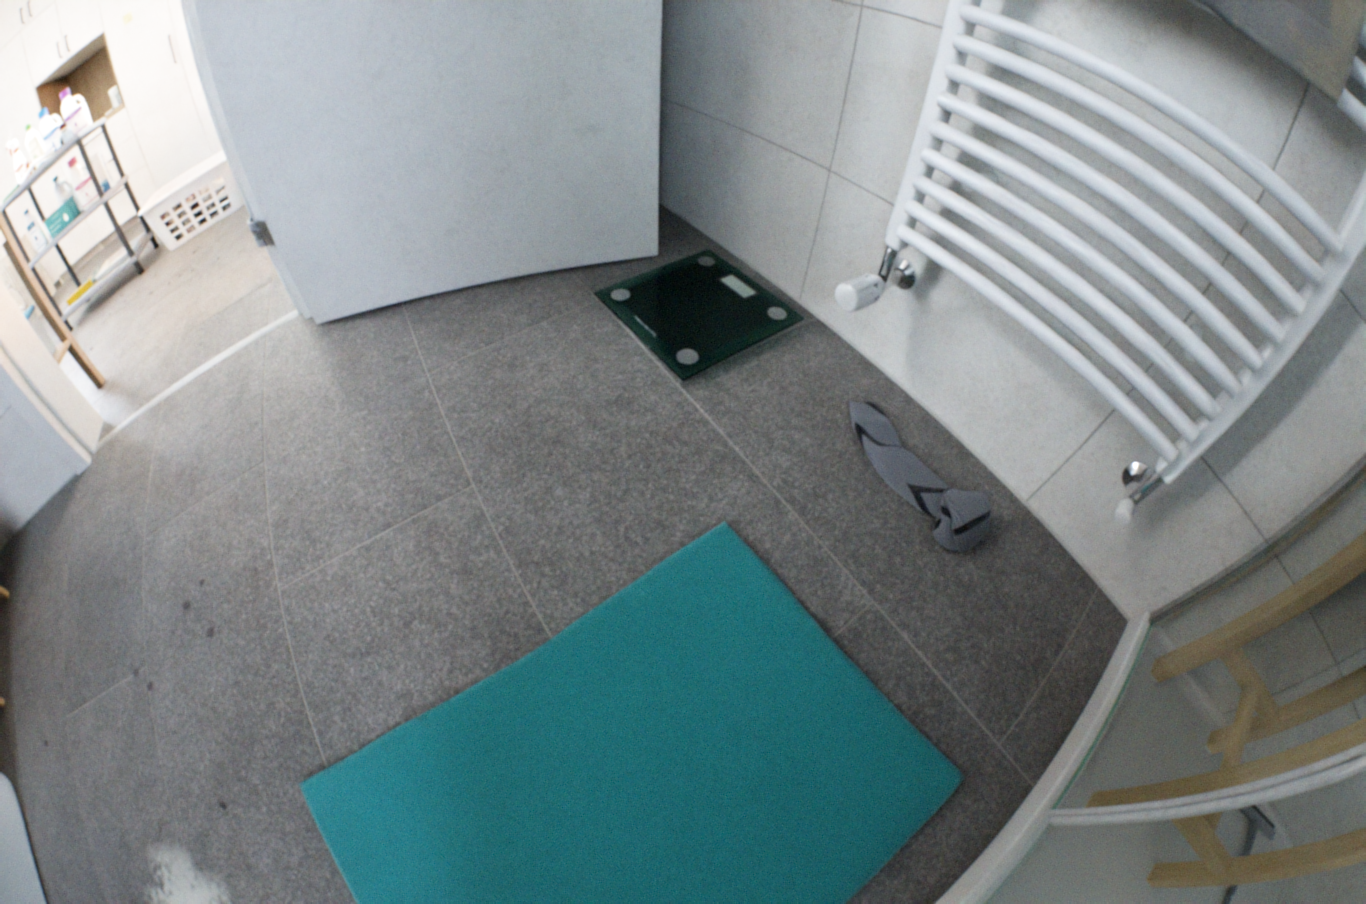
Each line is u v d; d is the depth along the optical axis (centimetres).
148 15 85.7
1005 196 44.2
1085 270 46.2
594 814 41.9
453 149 72.9
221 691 42.3
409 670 50.5
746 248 104.5
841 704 50.3
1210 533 39.4
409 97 62.2
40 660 28.3
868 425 76.0
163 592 48.7
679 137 103.5
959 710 49.8
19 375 35.3
